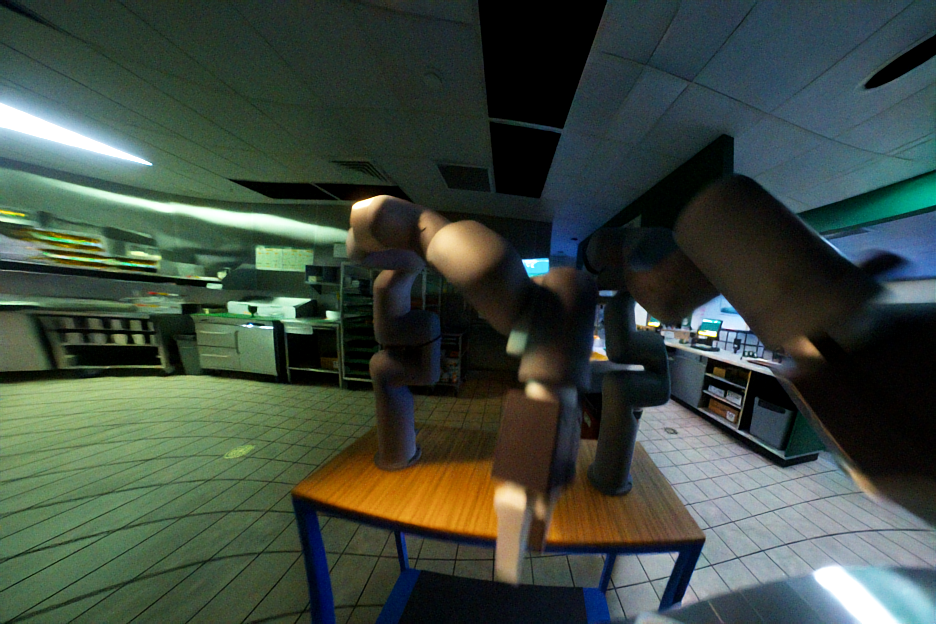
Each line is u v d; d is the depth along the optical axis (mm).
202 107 1320
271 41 927
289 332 2575
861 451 102
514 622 626
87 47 1147
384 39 903
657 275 229
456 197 2850
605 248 439
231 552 855
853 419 105
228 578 785
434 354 538
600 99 1237
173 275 2506
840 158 1311
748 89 991
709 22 761
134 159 2034
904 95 966
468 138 1695
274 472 1285
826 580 325
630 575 971
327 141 1649
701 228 157
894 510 1345
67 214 2635
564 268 244
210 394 2037
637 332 550
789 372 131
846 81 907
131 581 805
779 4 708
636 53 924
